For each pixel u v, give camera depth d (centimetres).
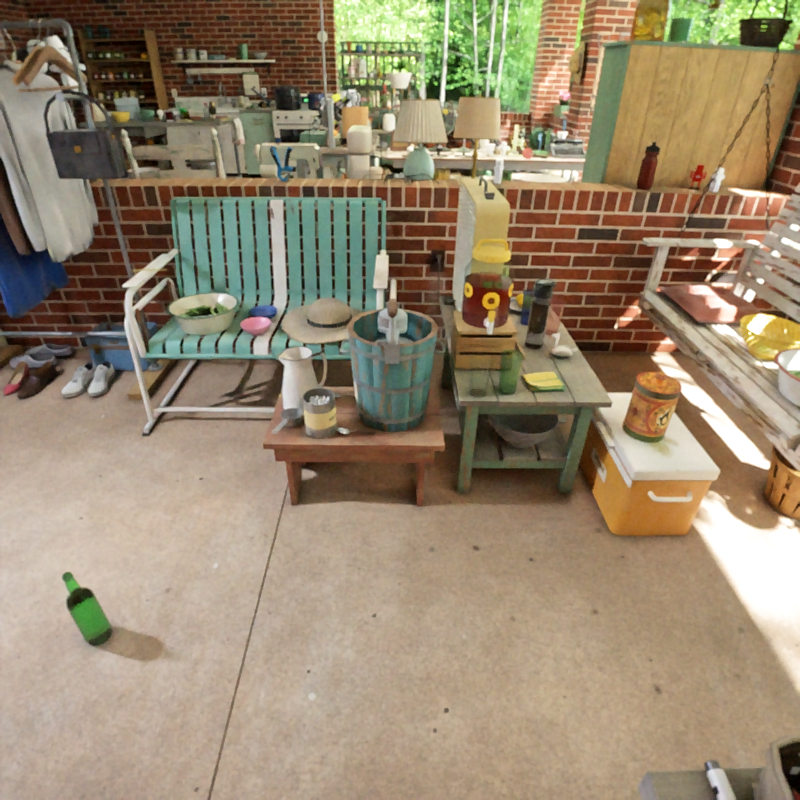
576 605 150.8
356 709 125.2
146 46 682.0
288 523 177.2
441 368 270.6
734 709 125.0
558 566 162.9
